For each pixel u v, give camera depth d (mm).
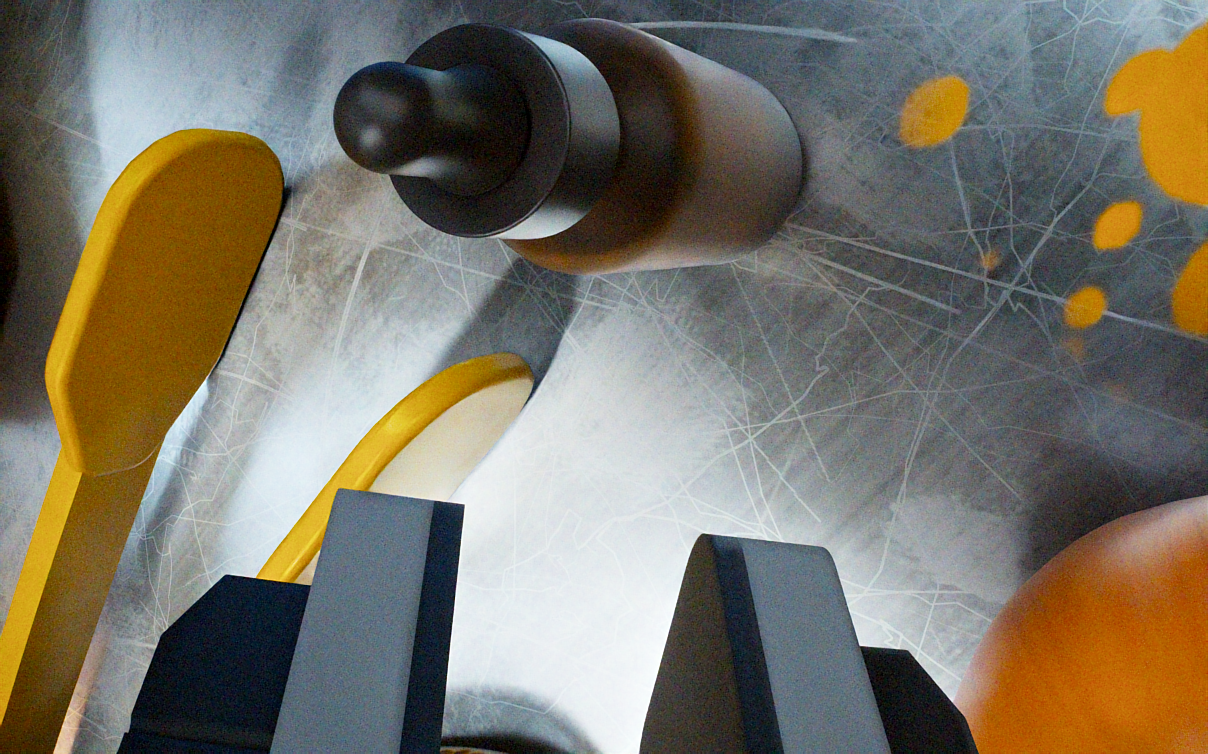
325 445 241
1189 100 178
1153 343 185
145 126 249
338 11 229
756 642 57
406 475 197
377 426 183
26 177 263
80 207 258
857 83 197
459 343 228
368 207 231
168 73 245
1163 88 180
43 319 266
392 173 112
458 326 227
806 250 203
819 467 206
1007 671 144
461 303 227
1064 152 187
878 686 62
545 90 124
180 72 244
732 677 55
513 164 124
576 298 218
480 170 122
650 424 216
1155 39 180
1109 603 137
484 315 225
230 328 244
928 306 197
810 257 203
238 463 249
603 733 226
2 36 262
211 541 255
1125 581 138
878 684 62
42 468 271
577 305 218
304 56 233
